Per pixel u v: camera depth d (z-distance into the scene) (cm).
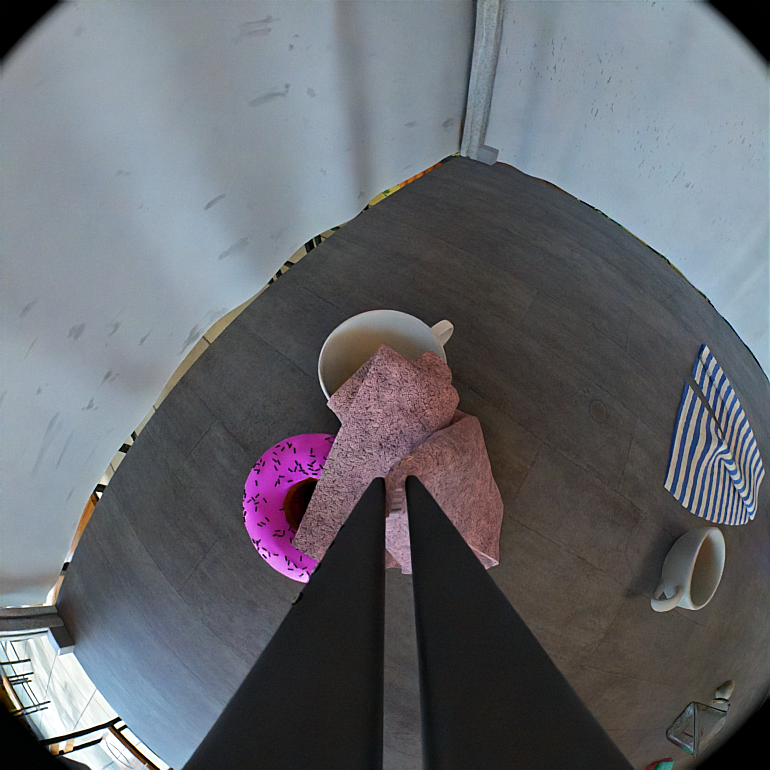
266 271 31.9
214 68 10.3
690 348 27.8
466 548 6.6
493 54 24.9
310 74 16.8
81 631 11.8
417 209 38.9
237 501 22.4
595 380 26.3
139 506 21.5
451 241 35.4
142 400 24.7
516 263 33.6
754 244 15.8
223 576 19.2
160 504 21.8
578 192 42.8
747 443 19.2
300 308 31.0
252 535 15.4
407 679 15.1
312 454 17.3
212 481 23.1
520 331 29.0
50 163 5.4
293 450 17.5
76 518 19.0
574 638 15.0
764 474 16.2
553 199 42.5
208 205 19.9
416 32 18.2
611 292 31.9
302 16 10.0
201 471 23.5
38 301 9.8
